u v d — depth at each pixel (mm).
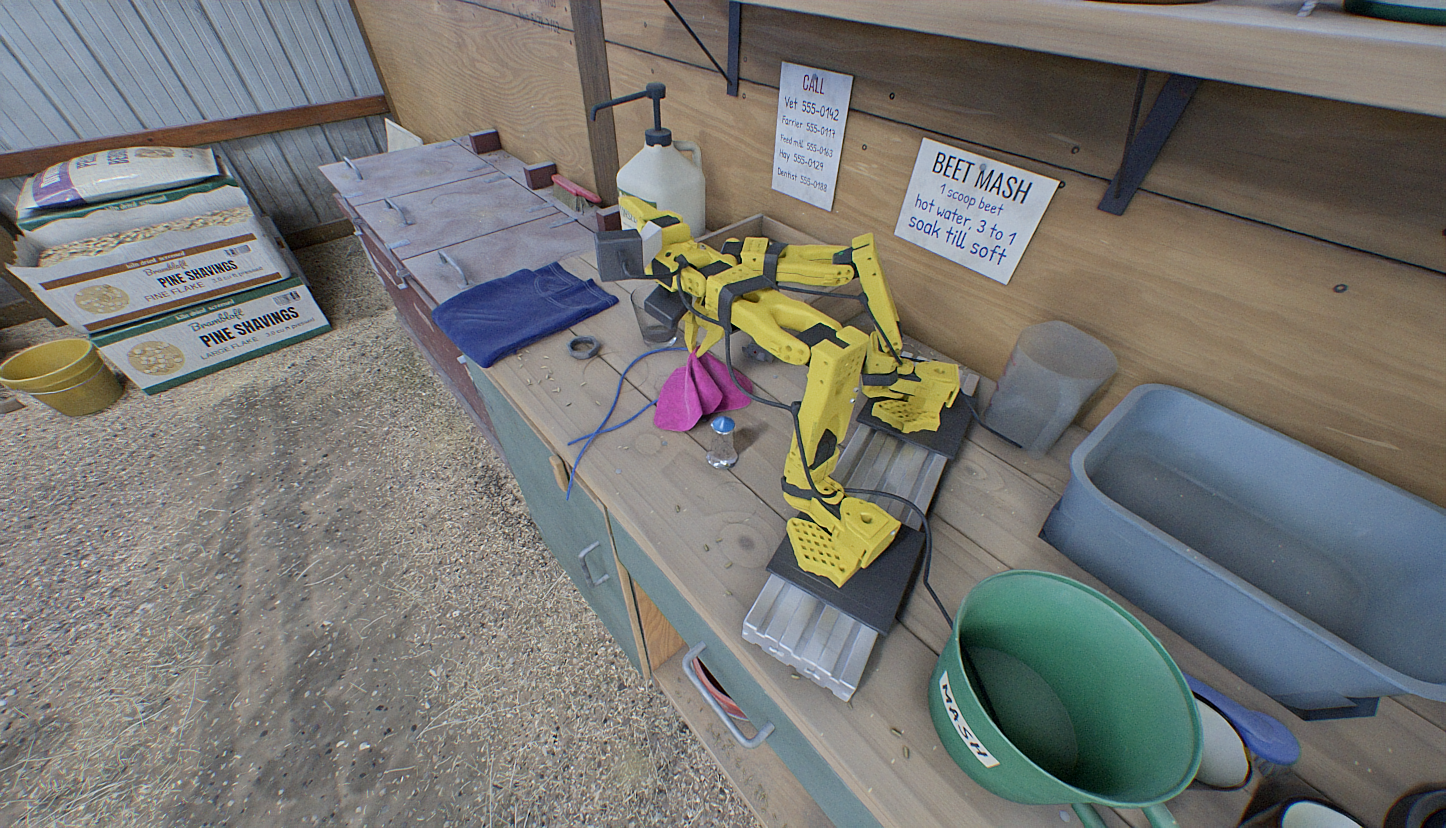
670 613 711
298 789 1180
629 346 900
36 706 1295
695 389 729
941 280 838
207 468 1838
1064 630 477
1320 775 463
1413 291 481
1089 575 600
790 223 1028
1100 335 699
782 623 516
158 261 1895
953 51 674
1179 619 536
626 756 1233
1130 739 419
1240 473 626
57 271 1756
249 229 2011
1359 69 313
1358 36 309
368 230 1672
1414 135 442
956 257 796
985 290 790
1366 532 561
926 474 654
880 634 549
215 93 2466
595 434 740
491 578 1552
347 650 1399
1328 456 569
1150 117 558
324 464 1858
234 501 1740
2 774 1195
